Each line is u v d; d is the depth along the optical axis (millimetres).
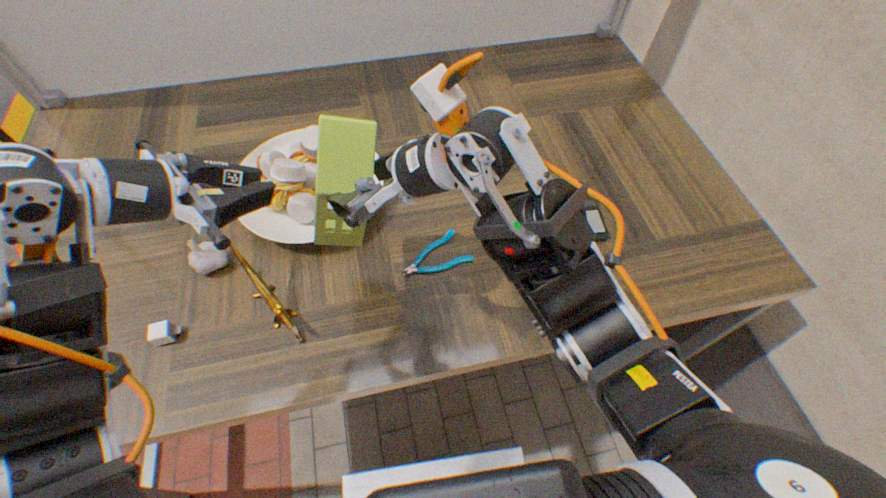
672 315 709
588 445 1319
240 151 898
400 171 417
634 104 996
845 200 787
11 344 326
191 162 431
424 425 1344
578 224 374
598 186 859
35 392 303
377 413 1362
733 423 251
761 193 953
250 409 620
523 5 1044
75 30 872
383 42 1041
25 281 306
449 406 1376
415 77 1039
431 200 834
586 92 1017
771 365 1005
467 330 690
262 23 942
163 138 916
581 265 374
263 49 990
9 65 870
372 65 1063
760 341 1027
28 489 302
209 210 386
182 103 977
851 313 812
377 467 1279
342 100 990
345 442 1315
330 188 487
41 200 310
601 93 1016
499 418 1359
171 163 394
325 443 1313
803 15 800
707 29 1014
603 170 882
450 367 657
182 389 634
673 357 337
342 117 482
